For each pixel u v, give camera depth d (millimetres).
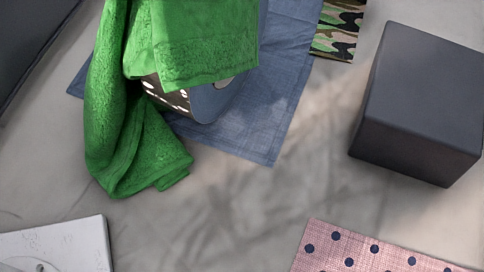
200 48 272
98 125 336
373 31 453
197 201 363
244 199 362
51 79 443
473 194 349
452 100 315
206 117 361
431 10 469
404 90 322
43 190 374
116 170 356
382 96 320
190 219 355
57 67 451
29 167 387
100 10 494
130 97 385
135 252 341
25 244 331
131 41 294
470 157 294
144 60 287
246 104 410
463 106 312
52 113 419
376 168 369
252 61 332
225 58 295
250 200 361
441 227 336
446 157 309
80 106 421
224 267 332
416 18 462
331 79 421
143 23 285
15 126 413
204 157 384
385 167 364
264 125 397
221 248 341
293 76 424
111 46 291
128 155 359
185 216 356
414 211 346
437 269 316
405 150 326
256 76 426
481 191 350
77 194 371
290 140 389
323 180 367
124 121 378
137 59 290
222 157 383
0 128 413
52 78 443
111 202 365
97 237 333
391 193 356
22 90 438
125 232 351
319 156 379
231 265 333
